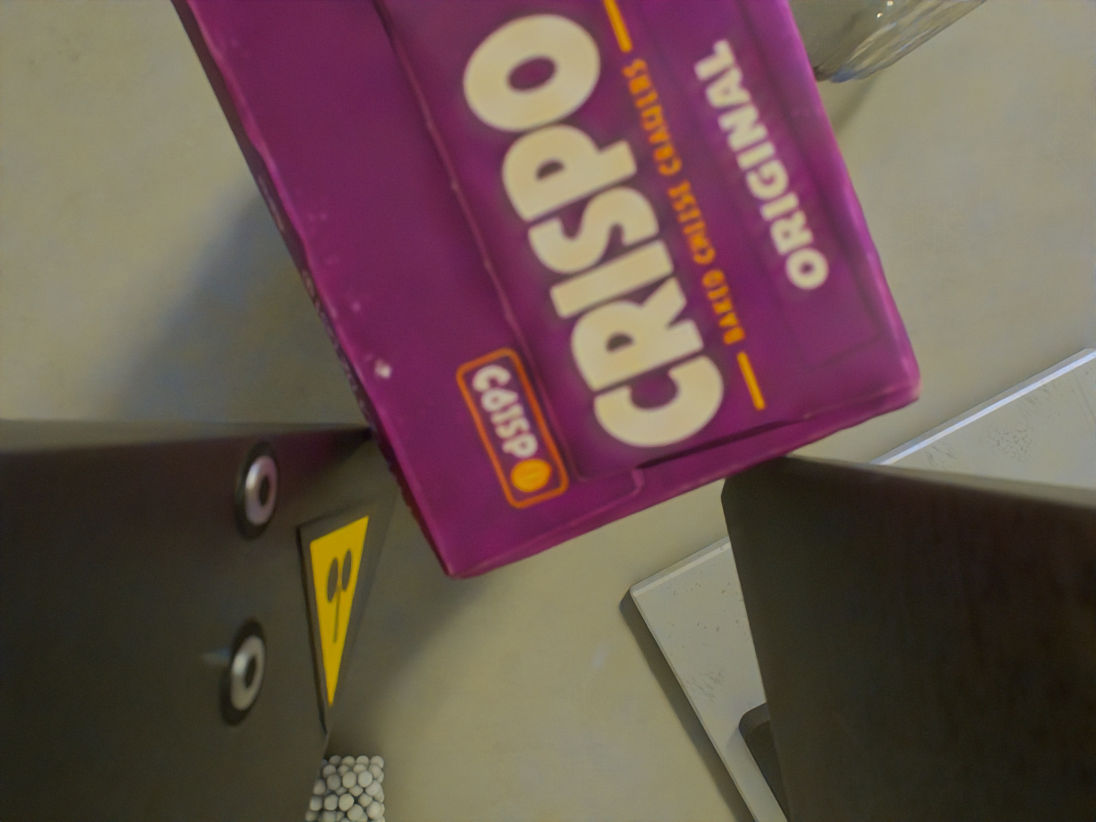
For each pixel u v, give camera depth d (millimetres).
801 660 79
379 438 89
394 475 90
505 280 80
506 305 80
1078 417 289
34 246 285
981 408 291
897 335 81
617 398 81
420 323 82
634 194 78
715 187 78
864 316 80
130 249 286
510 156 78
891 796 58
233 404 294
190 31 85
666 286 79
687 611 298
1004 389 297
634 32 76
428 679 311
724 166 77
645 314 80
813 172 78
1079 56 280
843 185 78
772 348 80
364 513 92
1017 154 285
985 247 289
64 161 281
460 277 81
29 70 276
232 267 287
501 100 77
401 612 307
